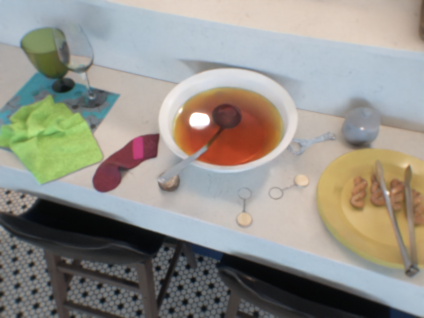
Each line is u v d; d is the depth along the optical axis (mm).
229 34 919
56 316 1641
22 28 1142
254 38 905
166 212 858
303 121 996
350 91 933
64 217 1147
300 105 1013
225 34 923
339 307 949
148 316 1281
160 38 997
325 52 875
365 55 852
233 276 867
